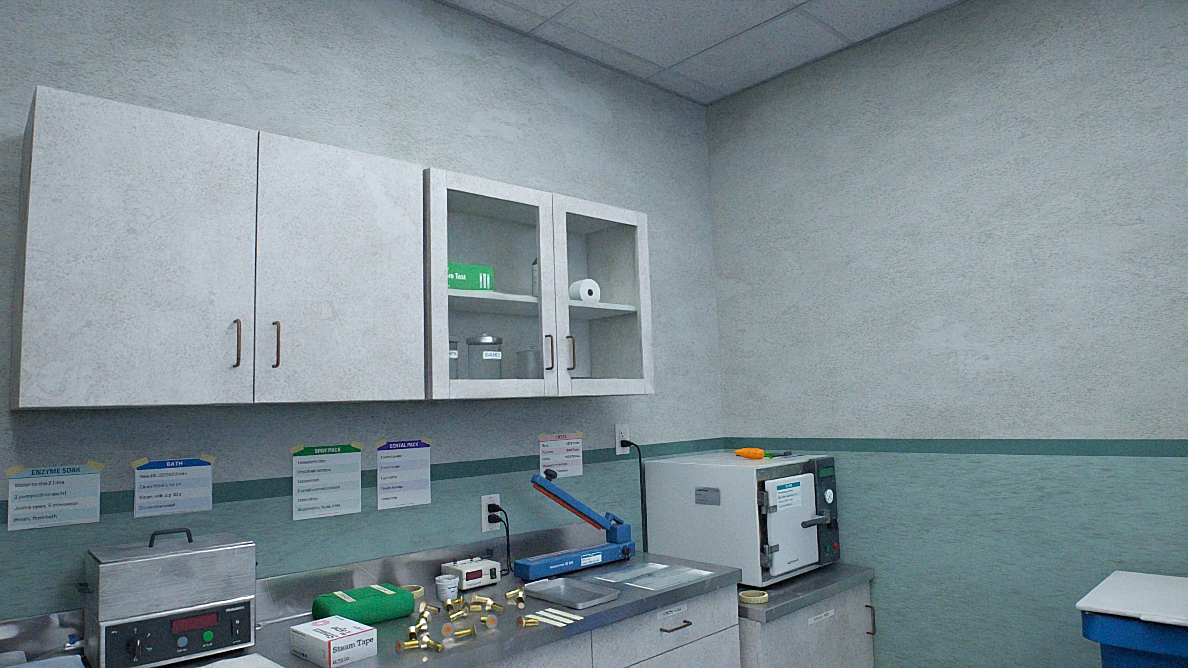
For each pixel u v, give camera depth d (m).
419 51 2.291
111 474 1.618
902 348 2.567
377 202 1.802
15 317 1.438
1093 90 2.150
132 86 1.724
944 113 2.488
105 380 1.371
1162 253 2.007
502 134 2.485
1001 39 2.355
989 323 2.352
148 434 1.678
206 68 1.846
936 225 2.495
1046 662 2.175
